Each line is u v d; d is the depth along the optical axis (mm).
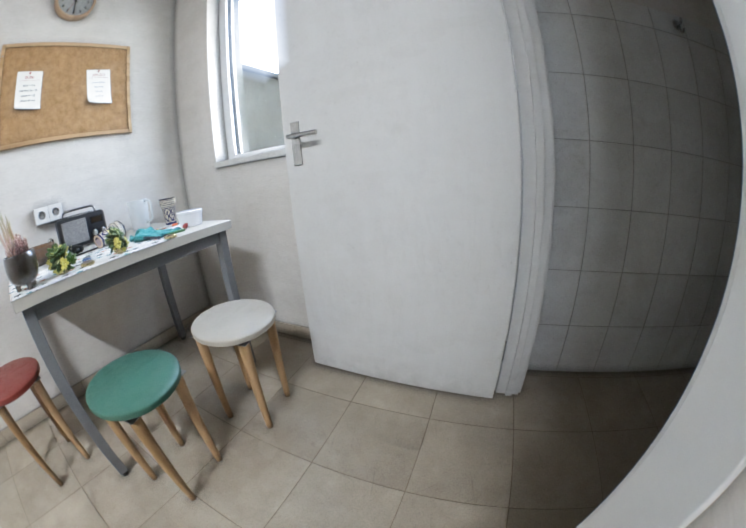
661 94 544
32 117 774
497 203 808
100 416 496
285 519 618
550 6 652
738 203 416
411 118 854
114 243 770
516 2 593
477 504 589
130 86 1256
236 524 586
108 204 1259
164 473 733
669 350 734
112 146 1235
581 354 971
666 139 589
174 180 1648
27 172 817
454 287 951
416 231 960
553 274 963
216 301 1919
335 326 1250
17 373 549
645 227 728
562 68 727
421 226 947
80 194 1102
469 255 897
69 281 600
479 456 758
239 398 1158
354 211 1047
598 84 679
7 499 303
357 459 834
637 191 715
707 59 330
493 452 758
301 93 999
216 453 811
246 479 757
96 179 1177
